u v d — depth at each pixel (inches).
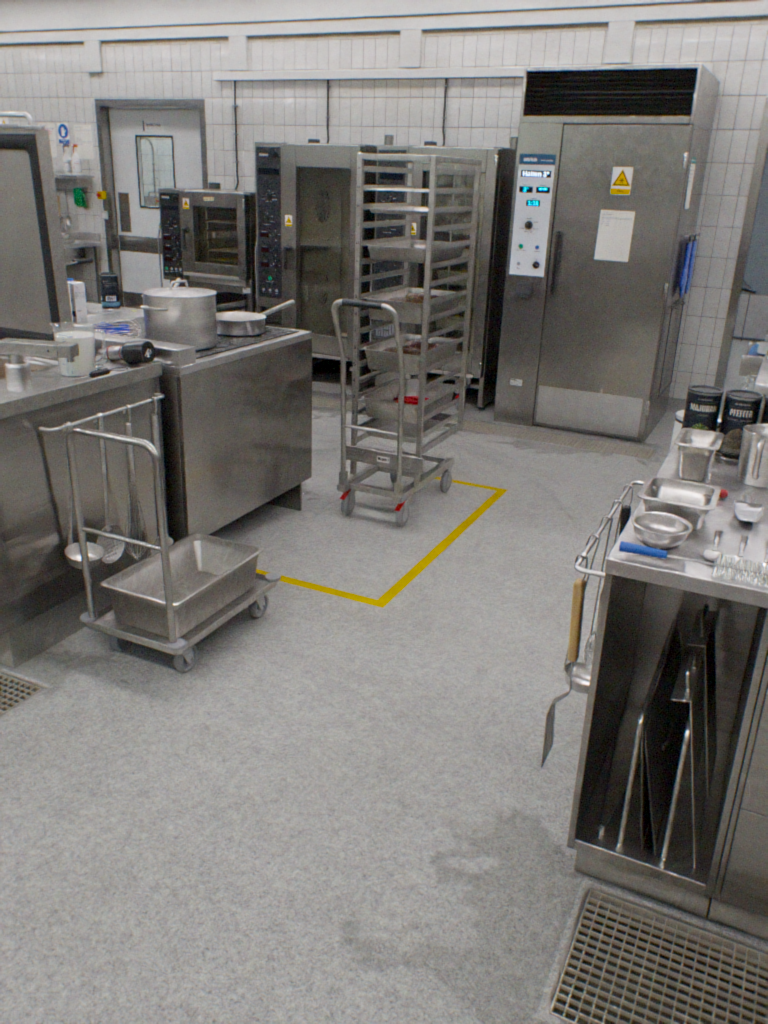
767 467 84.08
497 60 247.03
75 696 108.67
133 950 73.90
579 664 88.63
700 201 235.46
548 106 219.21
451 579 144.06
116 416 122.06
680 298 226.07
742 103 224.16
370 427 170.89
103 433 101.30
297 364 159.00
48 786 92.87
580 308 219.80
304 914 78.03
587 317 219.74
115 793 92.17
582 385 225.78
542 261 220.30
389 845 86.38
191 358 130.50
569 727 106.12
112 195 324.18
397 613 132.18
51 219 116.93
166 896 79.43
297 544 155.41
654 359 215.73
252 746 100.43
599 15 231.02
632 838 78.61
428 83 257.54
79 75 310.85
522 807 92.30
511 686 114.23
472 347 244.92
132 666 115.61
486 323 238.78
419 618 130.93
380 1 253.98
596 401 225.40
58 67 313.73
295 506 170.81
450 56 252.37
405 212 150.43
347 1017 68.74
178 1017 68.27
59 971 71.79
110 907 78.07
